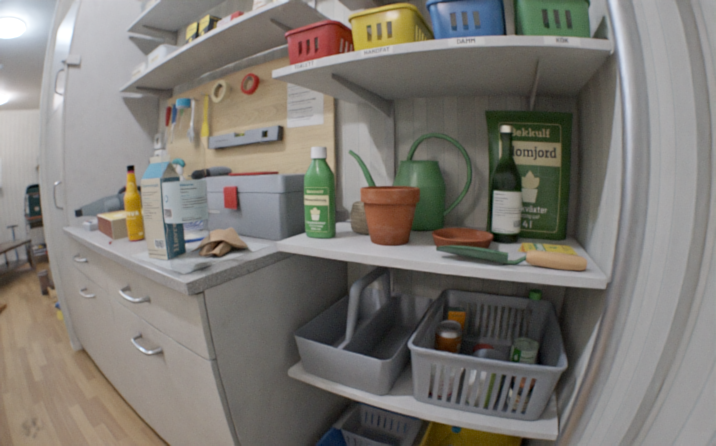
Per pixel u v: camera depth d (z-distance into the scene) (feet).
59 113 3.319
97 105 3.752
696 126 0.512
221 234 2.305
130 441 3.063
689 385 0.434
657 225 0.808
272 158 3.587
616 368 0.981
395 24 1.613
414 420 3.052
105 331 3.156
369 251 1.963
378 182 3.134
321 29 1.828
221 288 1.916
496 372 1.682
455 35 1.482
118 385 3.522
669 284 0.677
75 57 3.147
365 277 2.478
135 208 2.608
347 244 2.148
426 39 1.851
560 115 2.011
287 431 2.579
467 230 2.207
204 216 1.832
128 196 2.558
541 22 1.245
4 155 9.360
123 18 3.735
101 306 3.009
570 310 2.106
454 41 1.446
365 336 2.534
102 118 3.882
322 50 1.864
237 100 3.729
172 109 4.435
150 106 4.674
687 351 0.493
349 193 3.303
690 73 0.489
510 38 1.309
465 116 2.633
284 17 2.586
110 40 3.654
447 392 1.879
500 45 1.343
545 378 1.537
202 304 1.784
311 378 2.315
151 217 2.018
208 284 1.805
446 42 1.468
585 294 1.745
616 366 0.987
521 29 1.413
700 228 0.519
